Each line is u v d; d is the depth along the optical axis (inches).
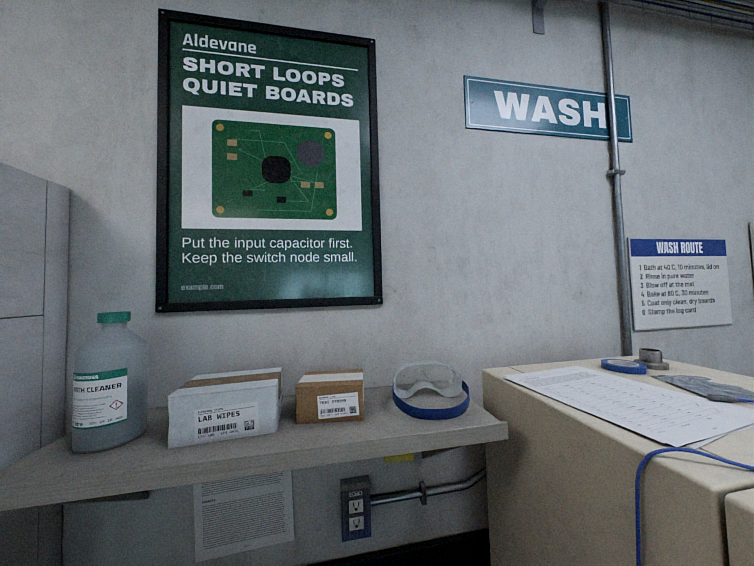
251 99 26.85
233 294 25.68
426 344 29.04
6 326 18.88
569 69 34.16
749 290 37.86
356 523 25.10
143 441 18.45
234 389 18.63
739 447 12.81
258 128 26.83
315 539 26.09
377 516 27.24
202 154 25.79
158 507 23.89
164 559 23.78
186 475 15.34
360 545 26.81
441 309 29.54
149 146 25.16
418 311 29.06
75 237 23.76
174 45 25.81
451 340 29.57
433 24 31.04
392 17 30.17
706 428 14.38
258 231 26.36
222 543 24.46
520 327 31.16
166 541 23.87
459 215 30.47
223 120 26.28
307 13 28.46
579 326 32.59
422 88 30.41
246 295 25.88
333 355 27.23
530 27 33.41
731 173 38.33
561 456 17.22
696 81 37.98
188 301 24.96
